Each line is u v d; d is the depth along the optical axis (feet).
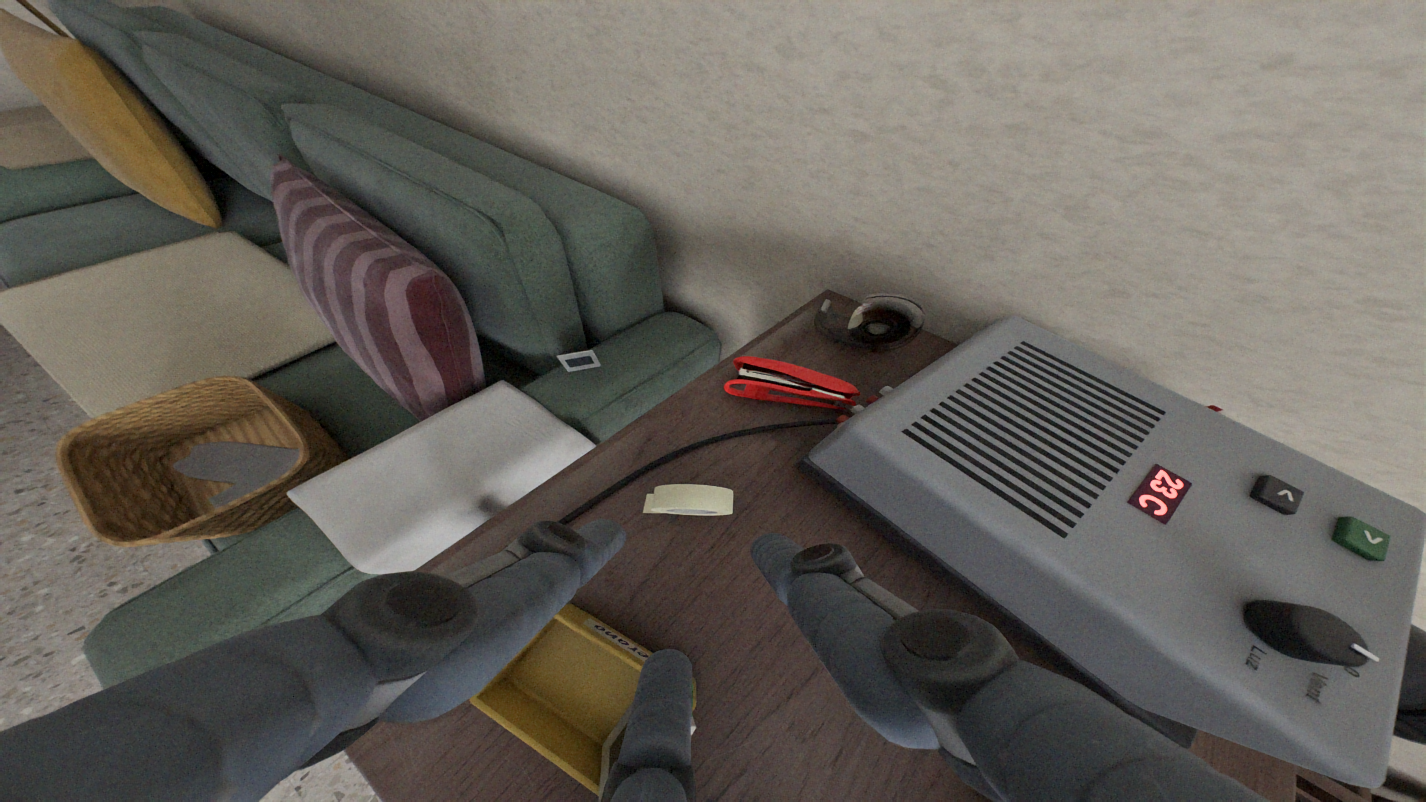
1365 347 0.769
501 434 1.565
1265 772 0.662
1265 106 0.614
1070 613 0.534
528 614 0.174
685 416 1.025
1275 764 0.669
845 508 0.899
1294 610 0.442
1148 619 0.463
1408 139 0.568
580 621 0.668
